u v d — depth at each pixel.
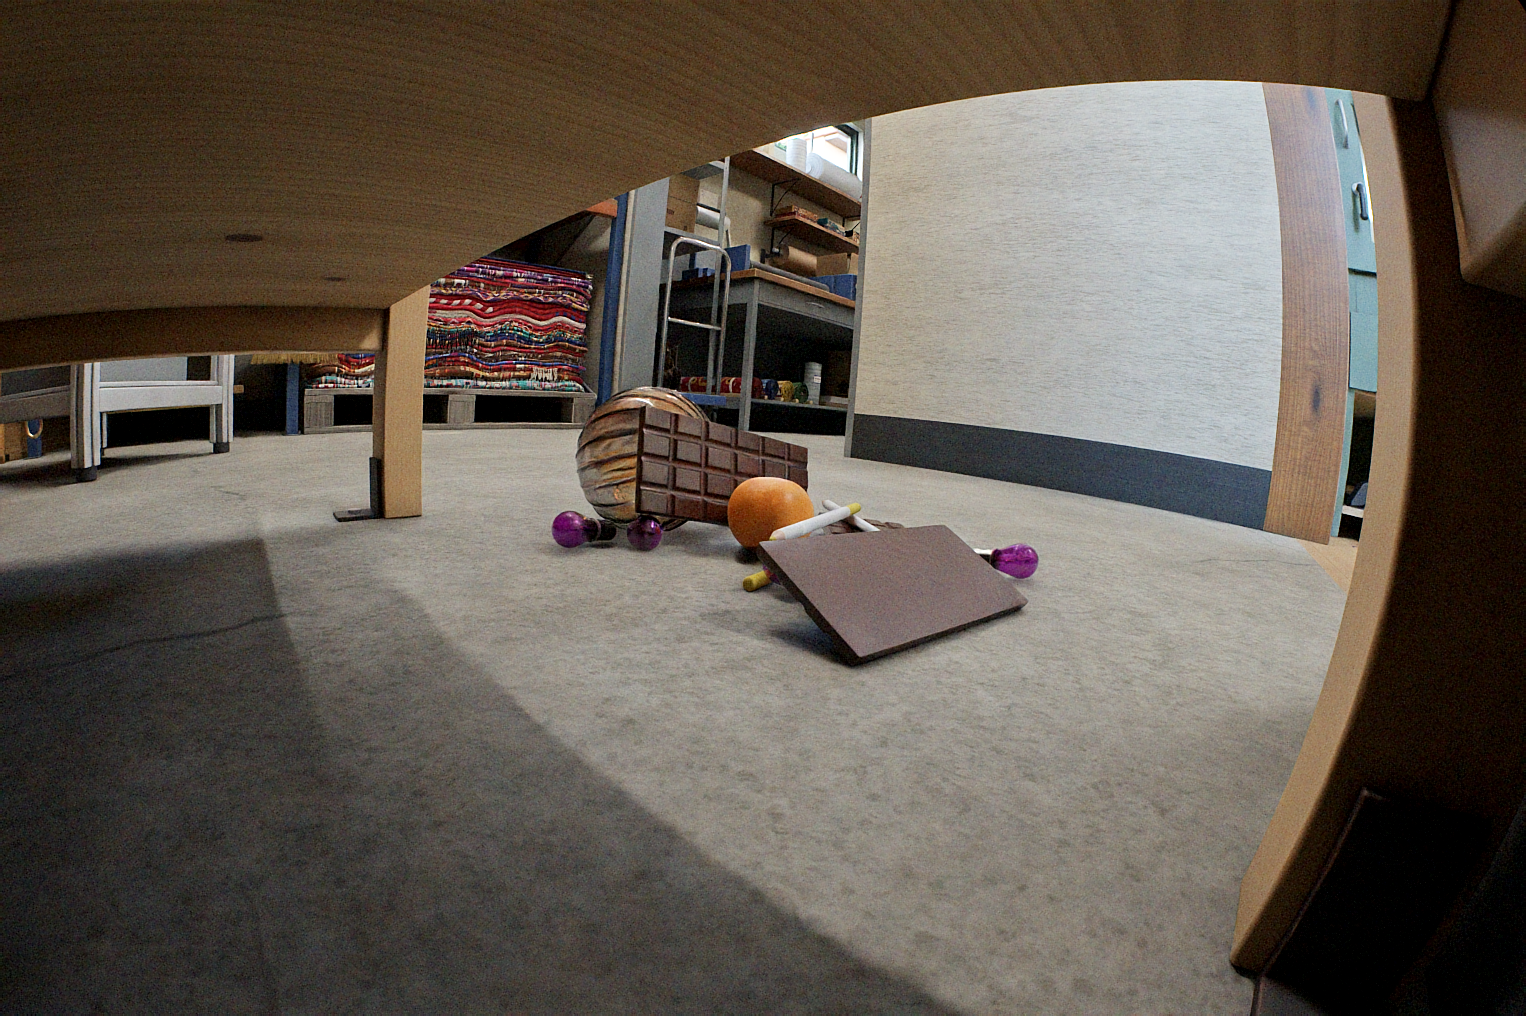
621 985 0.092
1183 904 0.107
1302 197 0.763
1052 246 1.178
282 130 0.108
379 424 0.457
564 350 2.196
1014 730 0.199
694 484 0.441
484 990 0.085
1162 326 1.042
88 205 0.104
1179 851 0.126
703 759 0.175
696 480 0.442
